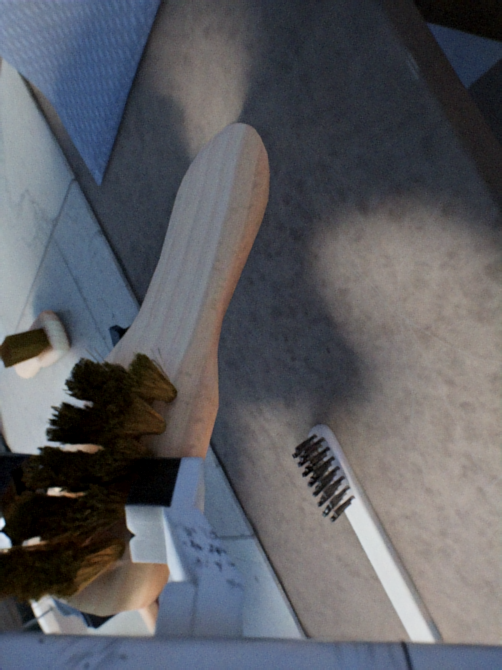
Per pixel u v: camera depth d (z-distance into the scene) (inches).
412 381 6.18
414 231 5.51
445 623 7.10
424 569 7.07
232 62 6.69
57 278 13.75
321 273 6.72
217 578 3.14
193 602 2.98
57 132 11.17
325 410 7.54
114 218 10.50
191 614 2.91
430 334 5.78
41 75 10.20
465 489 6.11
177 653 2.45
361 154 5.70
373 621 8.33
